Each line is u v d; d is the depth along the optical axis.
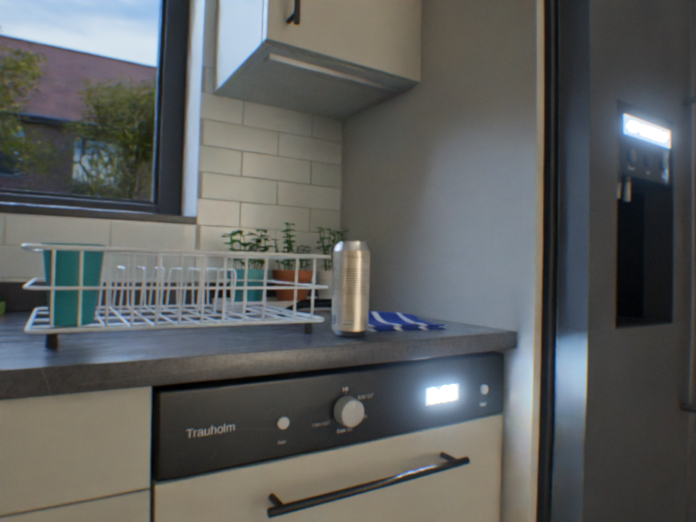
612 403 0.803
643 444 0.859
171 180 1.290
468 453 0.809
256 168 1.239
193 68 1.241
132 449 0.533
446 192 1.003
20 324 0.762
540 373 0.834
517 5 0.855
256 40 0.924
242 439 0.599
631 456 0.837
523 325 0.827
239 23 1.020
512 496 0.833
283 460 0.631
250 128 1.231
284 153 1.281
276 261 1.167
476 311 0.921
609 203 0.799
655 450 0.883
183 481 0.562
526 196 0.830
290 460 0.635
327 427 0.663
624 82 0.829
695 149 0.975
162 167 1.278
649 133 0.870
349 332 0.723
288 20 0.900
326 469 0.664
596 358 0.777
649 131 0.870
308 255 0.730
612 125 0.806
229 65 1.070
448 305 0.988
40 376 0.466
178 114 1.300
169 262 1.124
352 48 0.986
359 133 1.301
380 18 1.024
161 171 1.277
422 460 0.756
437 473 0.772
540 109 0.821
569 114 0.803
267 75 1.057
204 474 0.580
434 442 0.769
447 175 1.002
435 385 0.767
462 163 0.965
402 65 1.055
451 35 1.002
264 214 1.250
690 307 0.958
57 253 0.579
